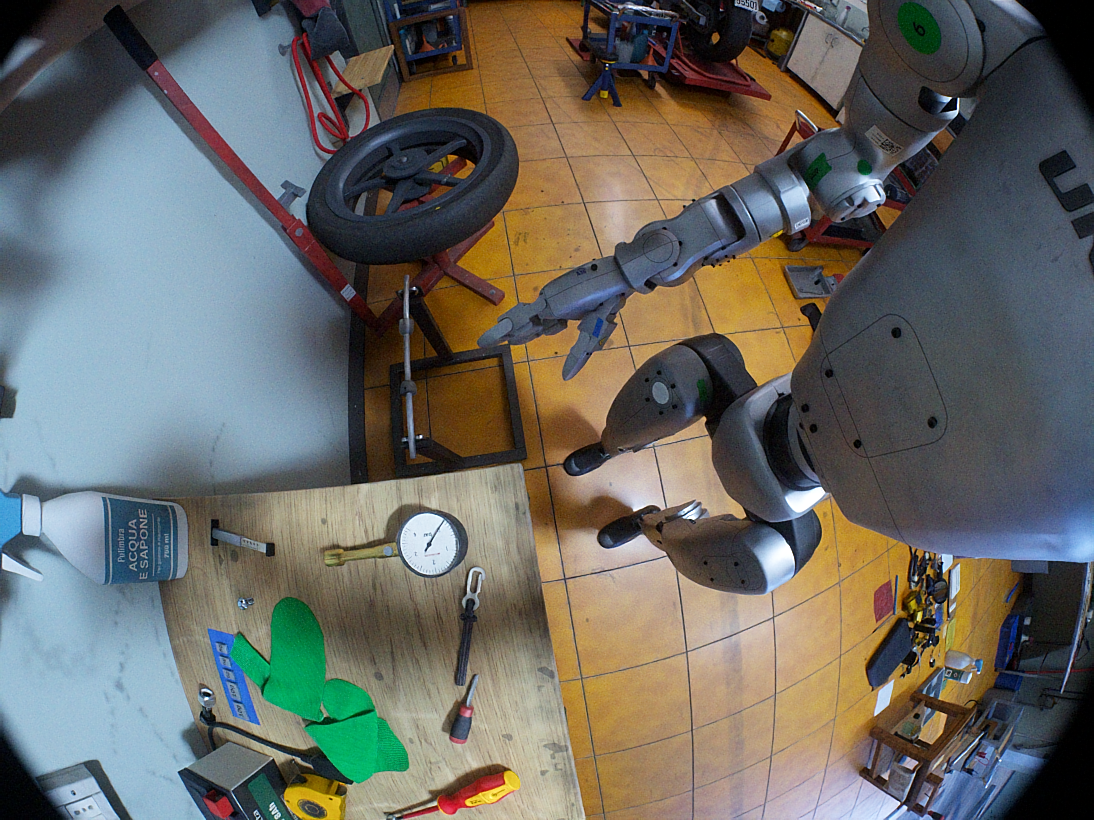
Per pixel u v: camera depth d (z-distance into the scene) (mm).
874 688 689
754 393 295
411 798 192
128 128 170
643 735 770
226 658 225
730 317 1164
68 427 157
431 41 1722
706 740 742
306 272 791
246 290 547
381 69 825
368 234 671
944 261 69
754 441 281
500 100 1598
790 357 1119
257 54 404
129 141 183
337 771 183
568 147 1438
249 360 554
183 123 282
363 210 1206
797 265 1196
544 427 1064
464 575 267
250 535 272
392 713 226
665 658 856
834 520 943
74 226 137
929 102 58
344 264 1032
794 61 1802
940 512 95
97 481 192
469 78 1716
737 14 998
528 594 262
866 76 81
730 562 346
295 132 665
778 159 199
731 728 748
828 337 160
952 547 89
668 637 873
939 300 77
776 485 268
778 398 287
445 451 788
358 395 1063
